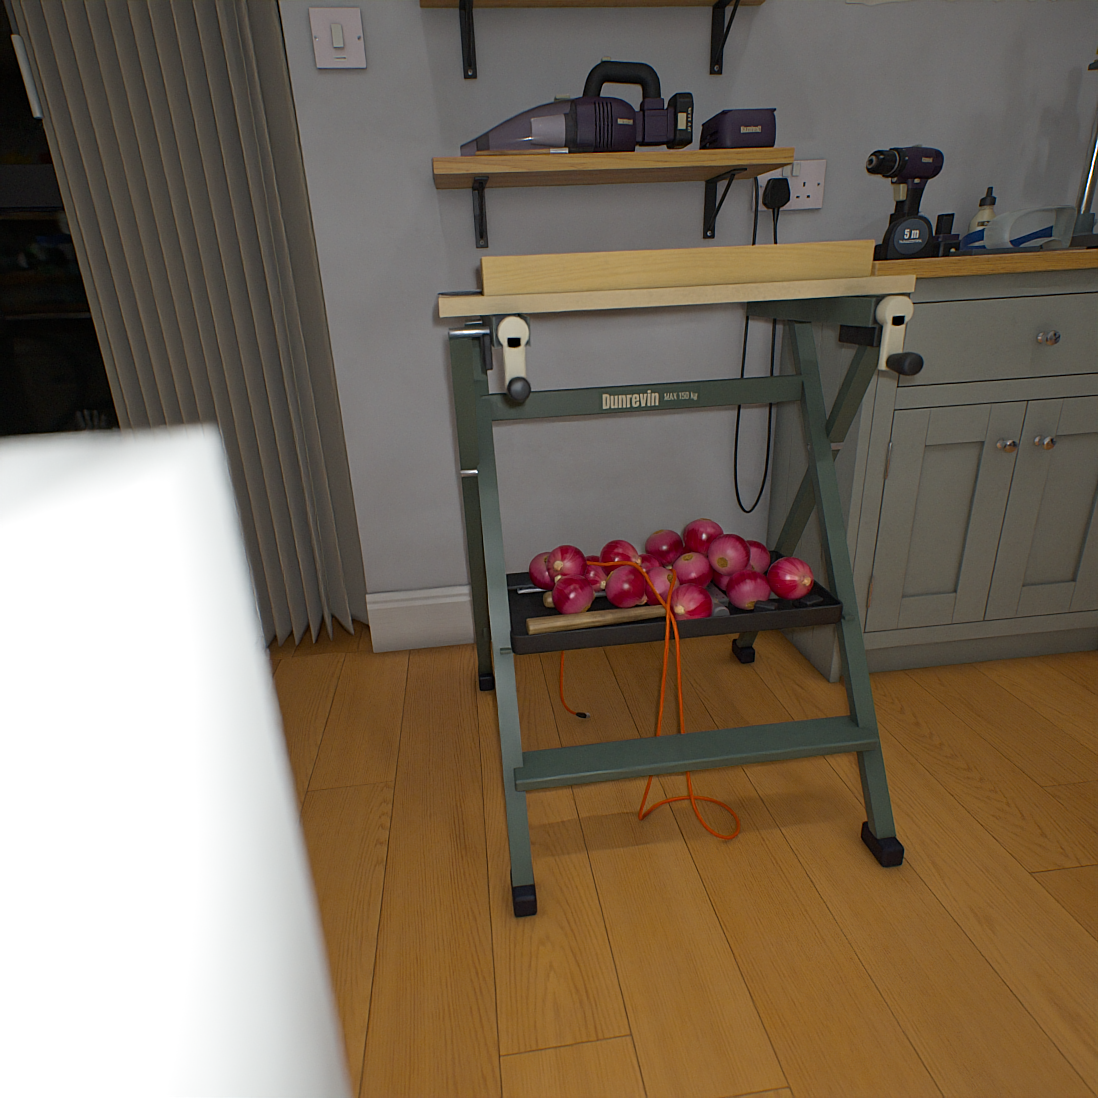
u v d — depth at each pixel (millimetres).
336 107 1264
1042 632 1475
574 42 1276
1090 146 1341
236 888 144
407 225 1343
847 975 840
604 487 1576
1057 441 1311
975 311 1196
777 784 1152
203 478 156
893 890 950
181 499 138
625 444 1547
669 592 1028
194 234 1375
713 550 1072
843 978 837
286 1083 167
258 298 1414
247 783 162
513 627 1057
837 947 874
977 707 1331
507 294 847
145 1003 96
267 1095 150
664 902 945
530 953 882
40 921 73
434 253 1365
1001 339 1219
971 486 1321
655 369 1498
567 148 1171
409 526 1549
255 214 1323
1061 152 1453
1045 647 1489
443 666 1553
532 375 1470
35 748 76
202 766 131
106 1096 83
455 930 918
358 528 1537
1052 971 838
